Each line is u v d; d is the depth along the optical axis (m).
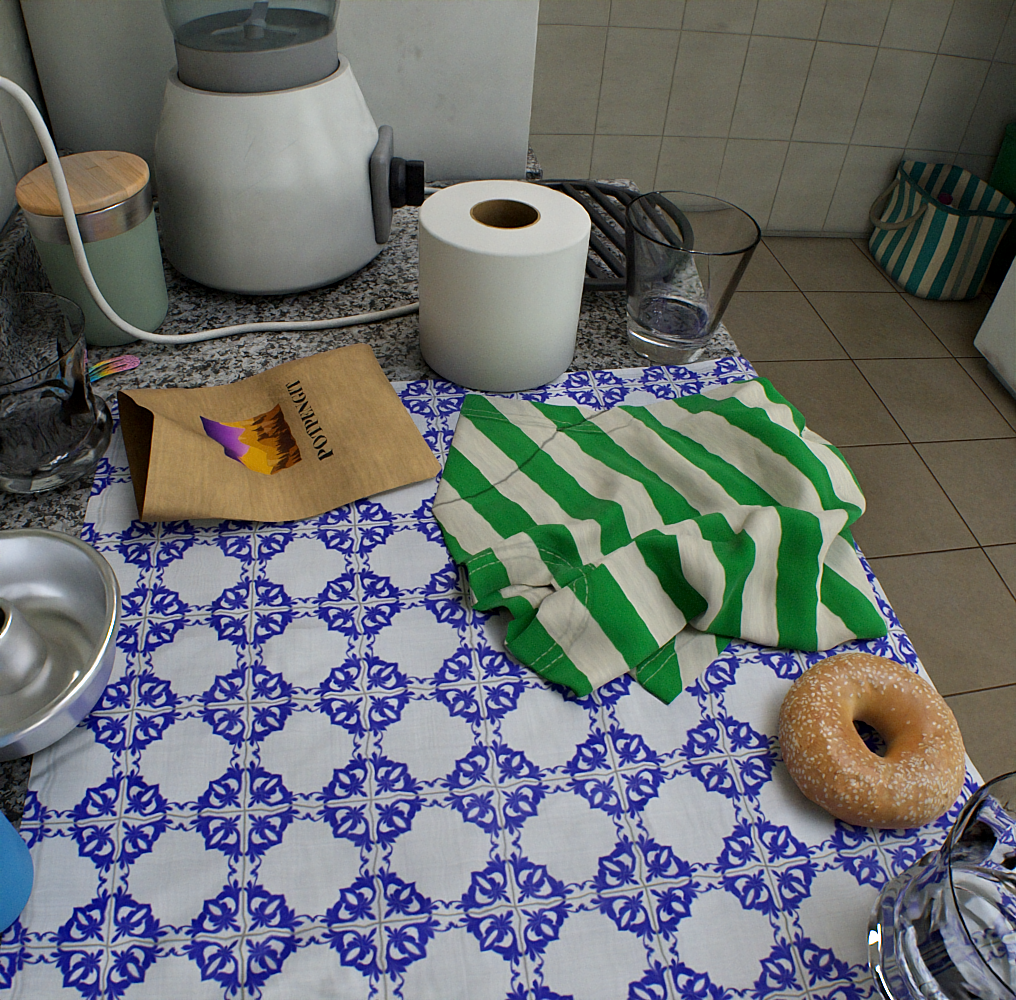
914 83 2.215
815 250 2.512
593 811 0.342
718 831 0.338
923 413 1.967
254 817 0.333
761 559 0.396
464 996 0.289
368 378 0.508
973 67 2.190
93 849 0.318
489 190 0.517
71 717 0.334
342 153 0.544
